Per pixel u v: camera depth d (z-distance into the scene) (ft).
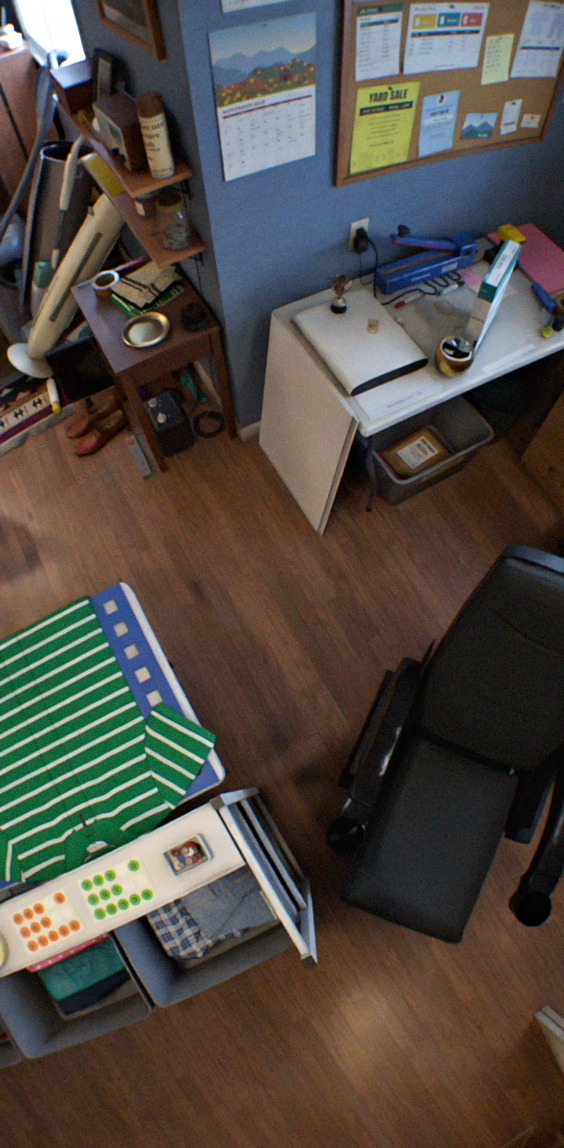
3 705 4.709
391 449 8.004
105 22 3.866
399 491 7.395
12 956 3.340
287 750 6.933
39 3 5.676
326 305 5.912
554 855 4.554
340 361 5.663
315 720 7.049
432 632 7.385
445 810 5.398
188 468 8.245
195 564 7.752
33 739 4.609
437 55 3.949
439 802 5.433
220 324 6.333
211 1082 5.554
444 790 5.489
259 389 7.522
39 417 8.601
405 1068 5.576
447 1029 5.731
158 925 4.363
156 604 7.577
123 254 9.618
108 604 5.035
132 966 3.920
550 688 4.842
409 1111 5.363
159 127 3.838
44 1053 3.573
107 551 7.842
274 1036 5.765
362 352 5.678
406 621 7.441
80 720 4.665
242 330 6.349
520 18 3.744
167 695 4.744
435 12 3.503
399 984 5.954
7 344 8.976
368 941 6.147
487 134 5.069
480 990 5.882
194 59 3.283
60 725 4.650
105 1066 5.601
